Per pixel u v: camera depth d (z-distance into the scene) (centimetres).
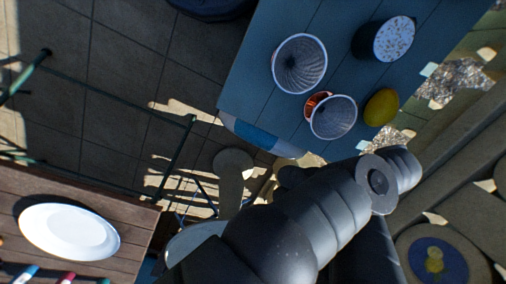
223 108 52.4
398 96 53.1
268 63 47.2
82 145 112.9
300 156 77.1
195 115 105.7
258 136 66.7
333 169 5.2
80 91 97.8
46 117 103.6
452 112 48.0
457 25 45.1
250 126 66.5
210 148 118.1
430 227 42.5
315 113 49.3
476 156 39.3
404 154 6.0
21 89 96.0
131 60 91.9
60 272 52.8
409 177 5.7
